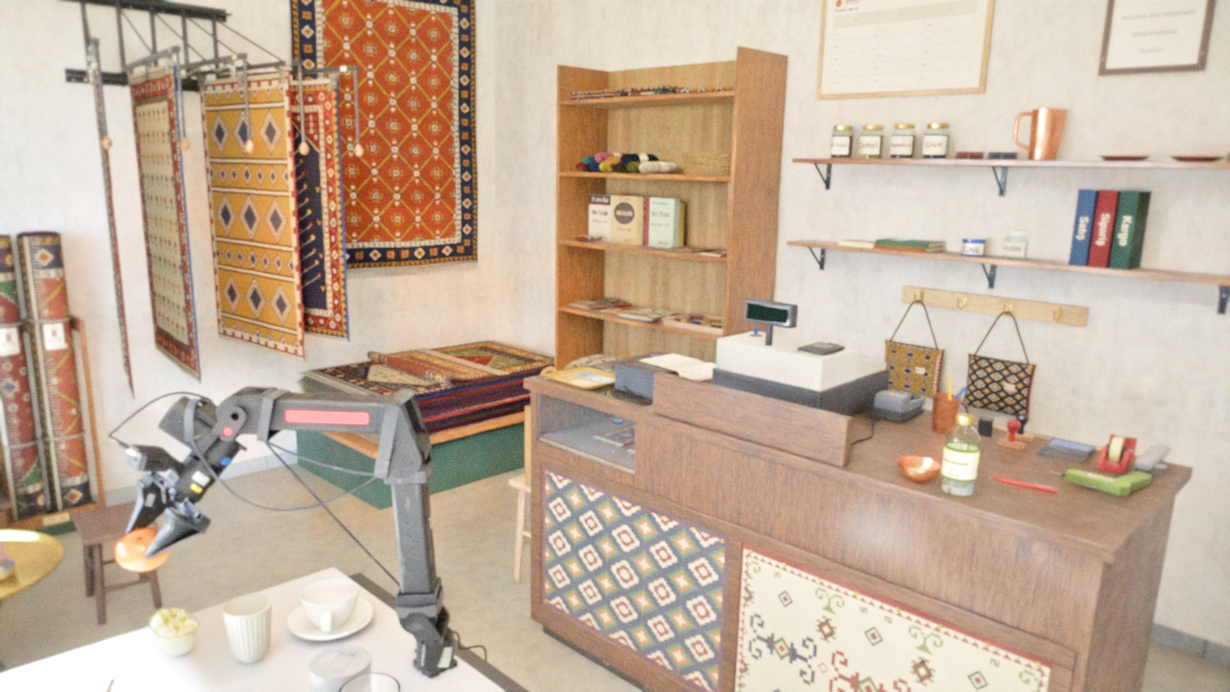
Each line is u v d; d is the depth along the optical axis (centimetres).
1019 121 300.2
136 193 373.9
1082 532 161.4
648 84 415.5
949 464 177.7
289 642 143.9
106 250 369.2
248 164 355.0
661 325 389.6
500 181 508.6
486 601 309.9
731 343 240.4
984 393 315.0
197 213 393.6
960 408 228.9
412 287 483.3
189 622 141.0
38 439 350.8
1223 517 273.6
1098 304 290.7
